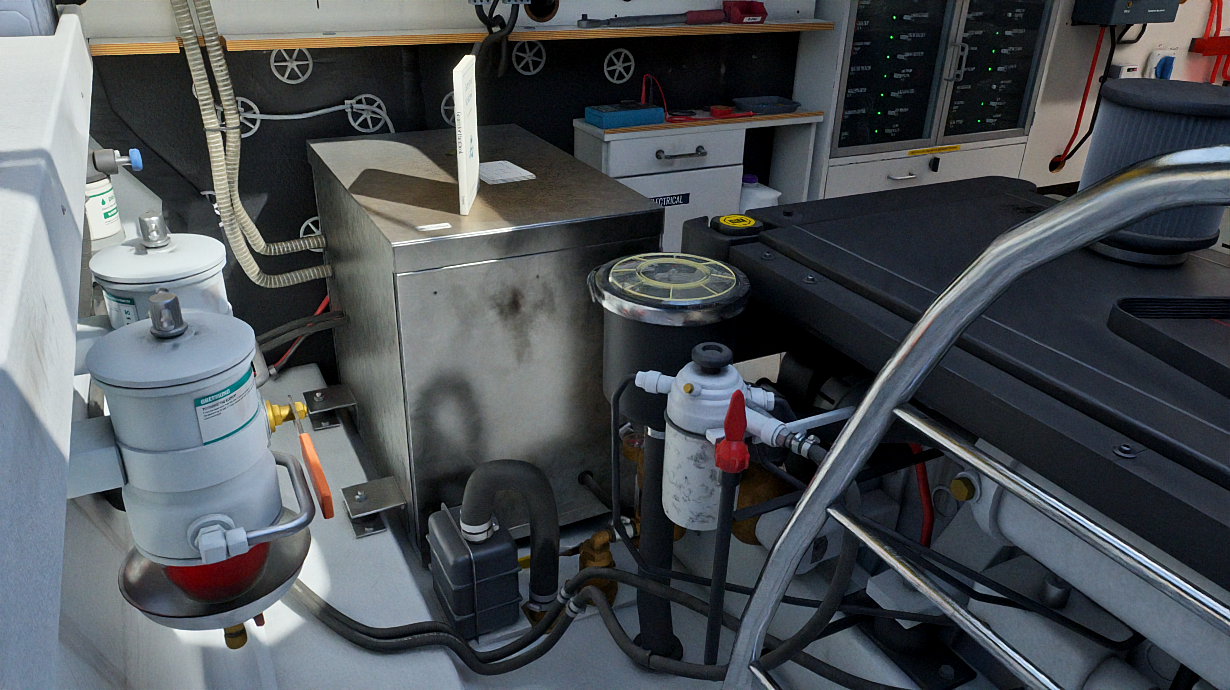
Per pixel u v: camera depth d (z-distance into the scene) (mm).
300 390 1924
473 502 1290
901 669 1150
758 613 842
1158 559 763
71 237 634
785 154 2348
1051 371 821
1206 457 697
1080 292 1001
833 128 2266
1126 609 793
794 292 1050
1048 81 2643
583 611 1231
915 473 1296
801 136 2277
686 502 1023
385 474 1663
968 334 890
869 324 945
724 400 968
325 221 1753
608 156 1986
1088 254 1119
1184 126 991
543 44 1981
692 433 985
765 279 1097
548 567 1377
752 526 1257
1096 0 2498
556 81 2030
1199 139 993
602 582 1470
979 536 1170
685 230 1206
